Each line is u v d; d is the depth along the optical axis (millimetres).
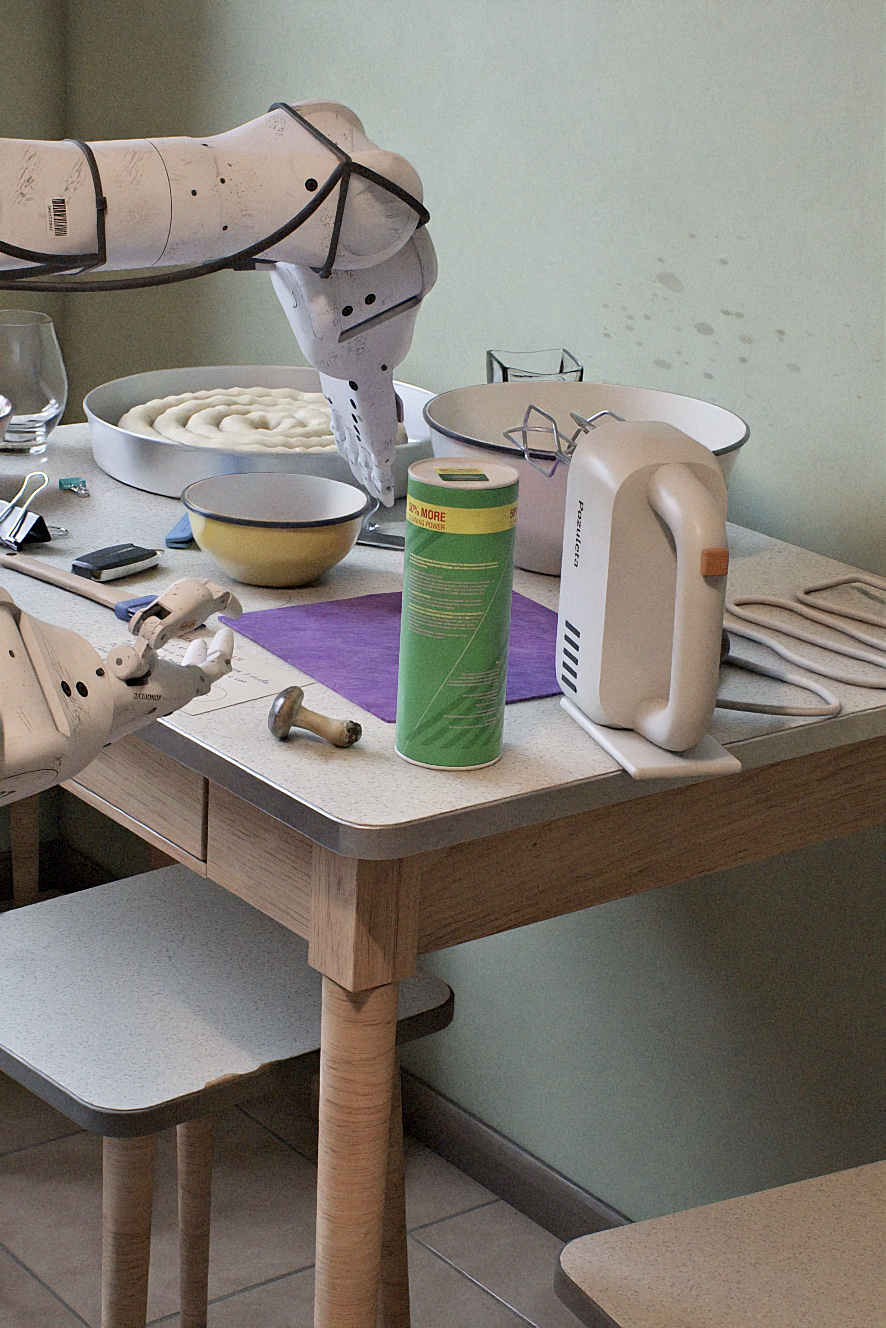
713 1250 1653
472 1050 2596
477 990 2573
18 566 1917
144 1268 1868
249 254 1570
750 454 2150
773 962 2226
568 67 2251
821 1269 1638
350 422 1913
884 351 2015
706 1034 2310
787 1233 1677
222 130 2687
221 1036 1895
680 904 2310
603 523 1601
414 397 2336
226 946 2038
